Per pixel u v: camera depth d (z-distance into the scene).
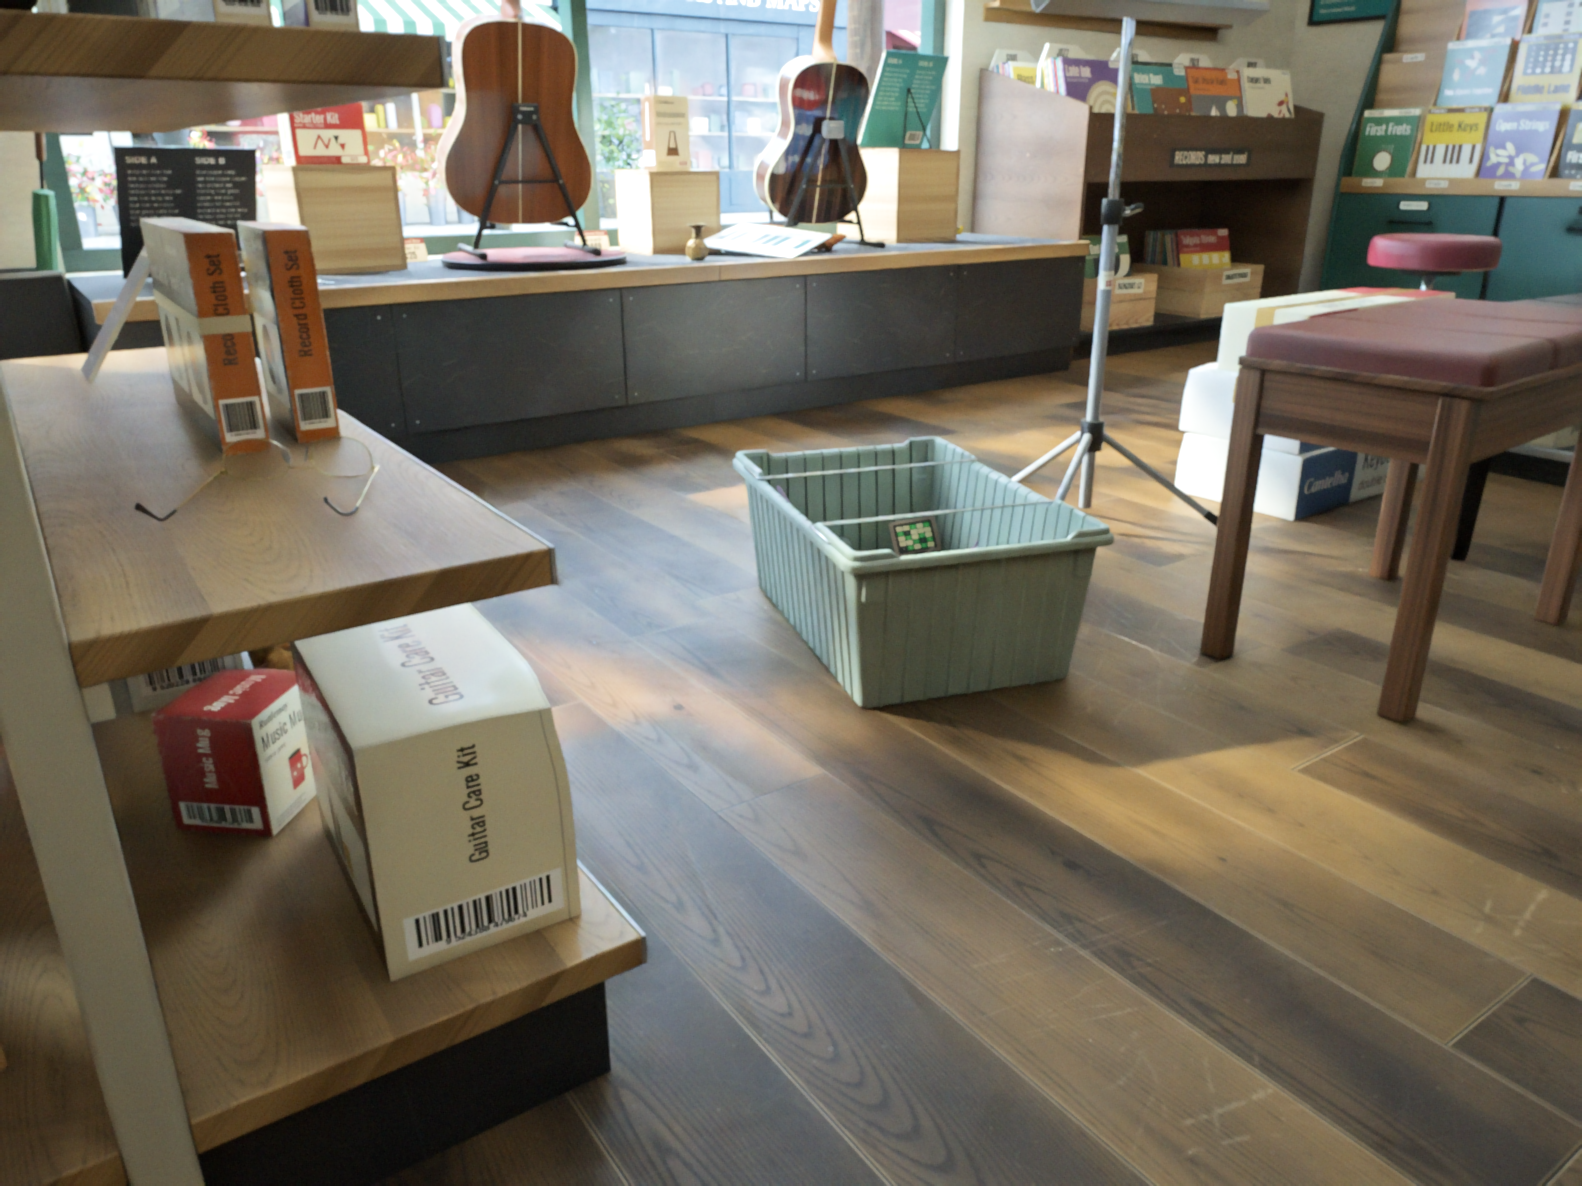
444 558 0.742
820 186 3.565
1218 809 1.326
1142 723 1.529
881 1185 0.841
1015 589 1.561
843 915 1.142
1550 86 4.223
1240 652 1.748
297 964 0.880
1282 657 1.729
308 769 1.099
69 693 0.621
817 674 1.680
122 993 0.685
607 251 3.218
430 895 0.854
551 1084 0.914
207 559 0.742
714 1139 0.881
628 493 2.603
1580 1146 0.871
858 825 1.297
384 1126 0.834
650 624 1.864
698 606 1.939
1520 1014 1.006
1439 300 1.846
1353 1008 1.014
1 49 0.526
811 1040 0.980
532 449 3.007
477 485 2.674
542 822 0.888
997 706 1.579
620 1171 0.854
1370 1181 0.842
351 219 2.887
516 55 2.876
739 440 3.094
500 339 2.832
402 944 0.855
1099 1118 0.899
